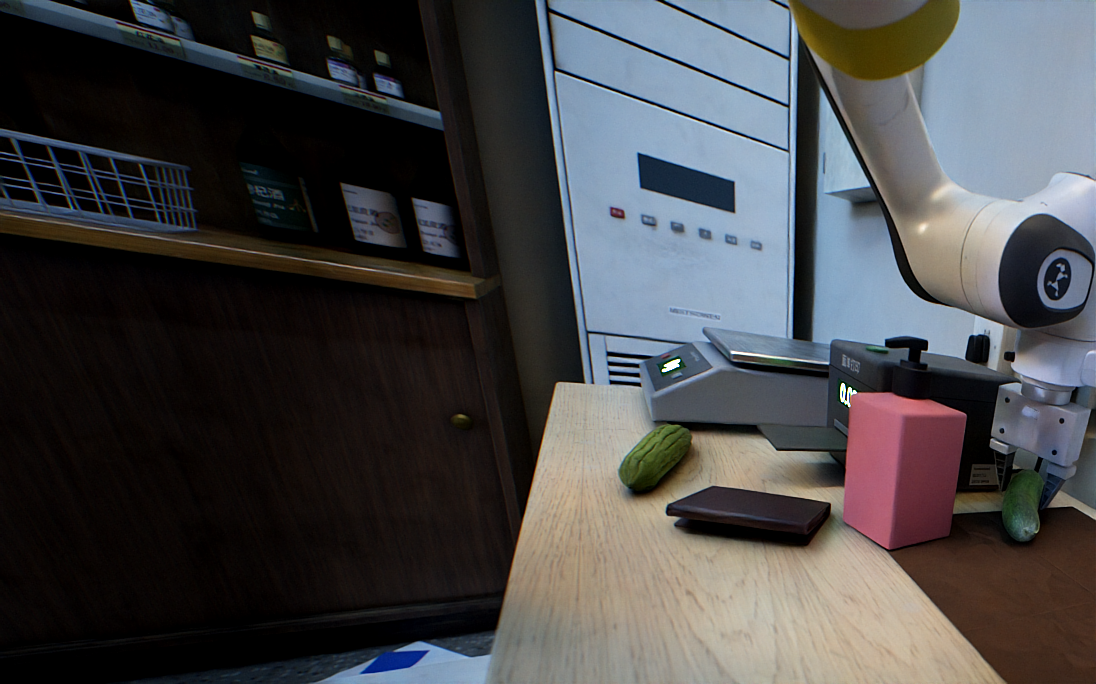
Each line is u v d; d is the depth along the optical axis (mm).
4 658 941
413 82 1179
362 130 1116
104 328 878
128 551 984
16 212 805
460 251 1254
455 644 1303
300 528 1098
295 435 1043
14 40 922
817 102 1423
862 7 270
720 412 675
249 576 1084
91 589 977
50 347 857
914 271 479
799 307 1719
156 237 856
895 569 446
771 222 1417
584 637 299
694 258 1353
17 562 920
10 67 929
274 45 945
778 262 1464
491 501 1260
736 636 326
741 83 1275
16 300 825
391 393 1095
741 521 430
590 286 1259
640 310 1332
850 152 1094
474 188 1183
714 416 673
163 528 996
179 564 1025
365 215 1145
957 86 892
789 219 1441
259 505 1053
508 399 1299
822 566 426
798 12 294
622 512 442
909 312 1105
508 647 280
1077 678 355
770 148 1351
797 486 575
